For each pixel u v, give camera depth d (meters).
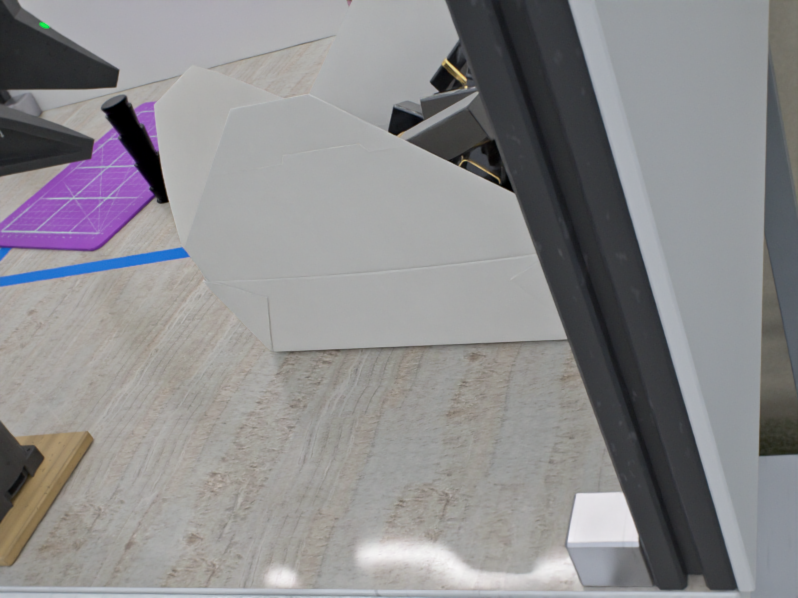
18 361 0.729
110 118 0.805
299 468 0.525
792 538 1.083
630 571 0.390
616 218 0.285
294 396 0.575
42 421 0.654
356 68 0.645
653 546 0.374
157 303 0.720
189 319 0.686
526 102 0.271
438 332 0.551
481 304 0.521
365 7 0.618
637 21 0.291
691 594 0.388
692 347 0.314
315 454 0.529
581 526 0.395
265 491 0.521
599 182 0.278
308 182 0.489
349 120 0.451
